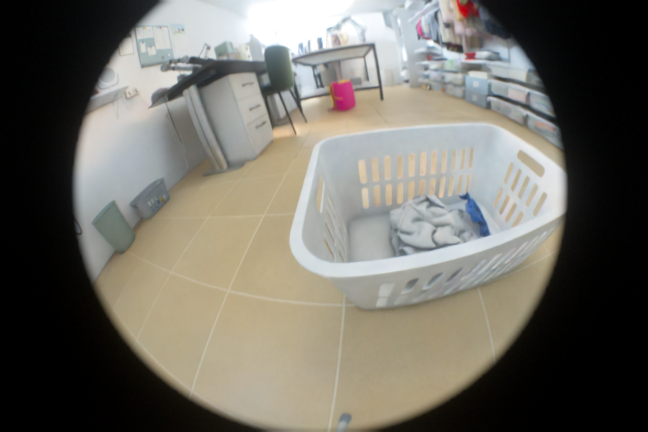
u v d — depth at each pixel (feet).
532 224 0.367
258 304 1.281
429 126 1.352
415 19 7.564
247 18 7.812
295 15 9.571
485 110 4.563
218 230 2.220
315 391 0.653
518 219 1.170
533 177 0.755
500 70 3.081
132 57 2.228
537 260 0.741
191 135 4.831
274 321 1.139
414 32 8.712
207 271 1.645
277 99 7.723
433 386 0.486
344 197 1.715
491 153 1.277
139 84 2.793
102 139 1.999
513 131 2.827
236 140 3.919
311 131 5.129
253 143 3.976
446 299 0.960
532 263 0.759
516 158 0.947
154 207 3.101
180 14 3.245
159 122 3.784
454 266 0.563
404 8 7.658
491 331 0.591
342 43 11.591
